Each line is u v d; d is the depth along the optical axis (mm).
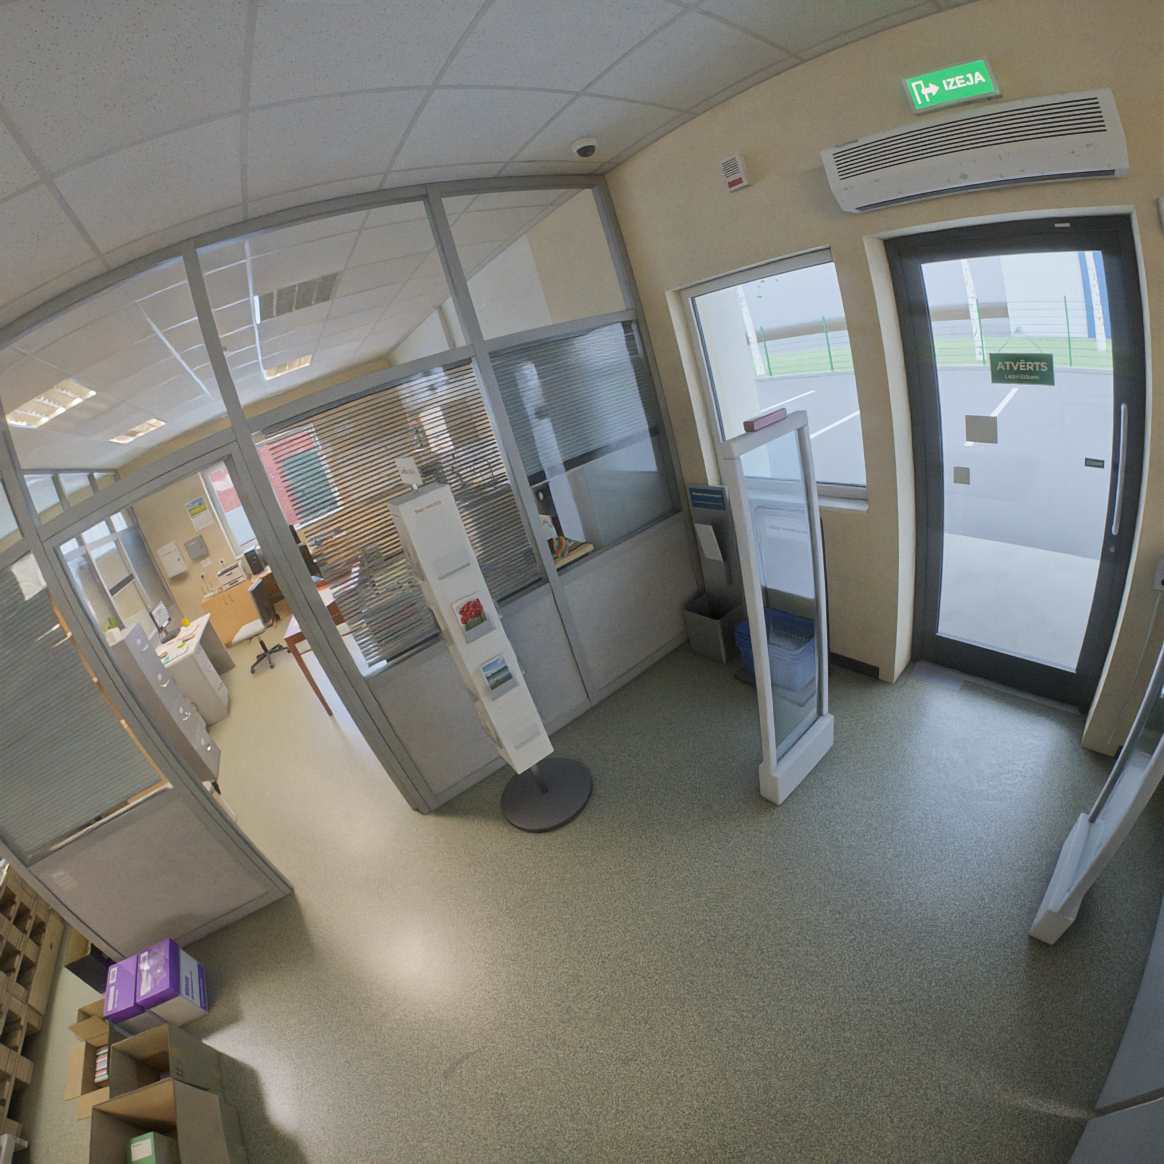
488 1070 1134
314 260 2175
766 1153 709
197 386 3485
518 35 908
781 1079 916
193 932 1678
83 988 1249
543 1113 971
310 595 1902
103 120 506
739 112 1518
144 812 1542
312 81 817
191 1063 933
